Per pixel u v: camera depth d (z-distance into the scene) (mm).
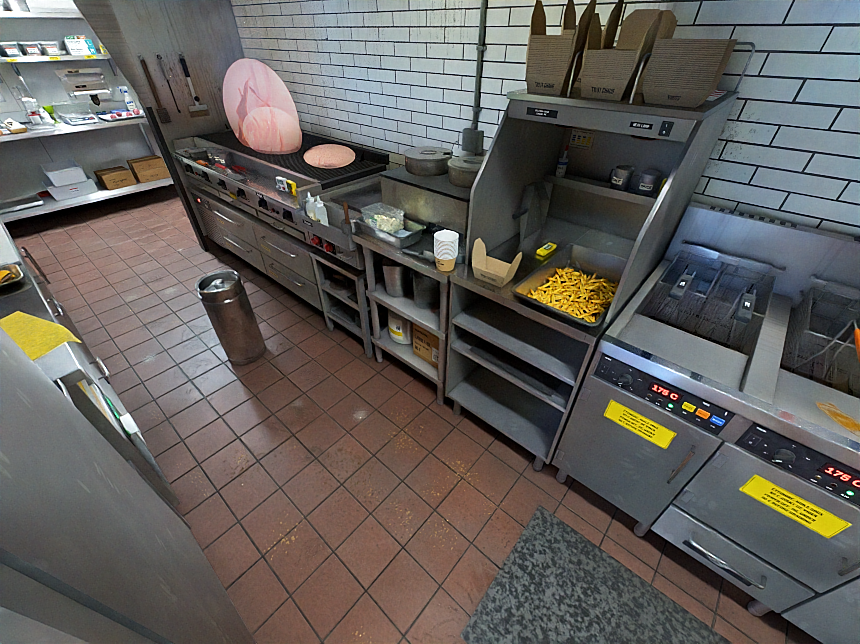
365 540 1525
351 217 1914
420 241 1720
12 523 364
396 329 2112
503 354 1615
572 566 1445
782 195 1313
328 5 2252
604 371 1196
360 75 2341
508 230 1656
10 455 453
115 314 2735
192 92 2905
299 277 2486
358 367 2304
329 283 2343
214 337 2529
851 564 934
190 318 2696
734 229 1343
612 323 1283
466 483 1716
